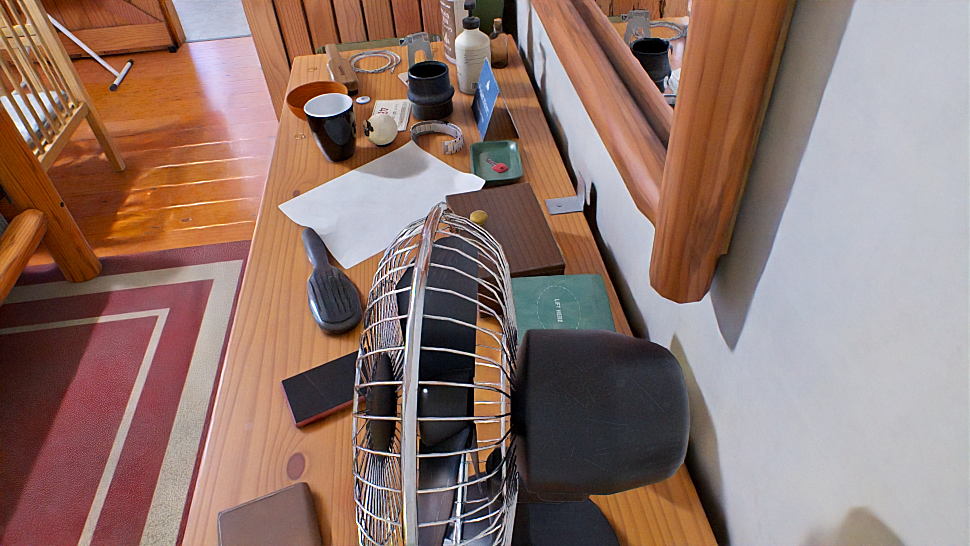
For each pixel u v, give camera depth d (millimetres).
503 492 330
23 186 1981
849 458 406
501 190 912
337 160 1134
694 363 654
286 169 1130
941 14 293
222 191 2650
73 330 2085
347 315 824
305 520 622
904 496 359
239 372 789
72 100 2502
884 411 367
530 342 385
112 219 2545
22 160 1946
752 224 496
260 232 998
